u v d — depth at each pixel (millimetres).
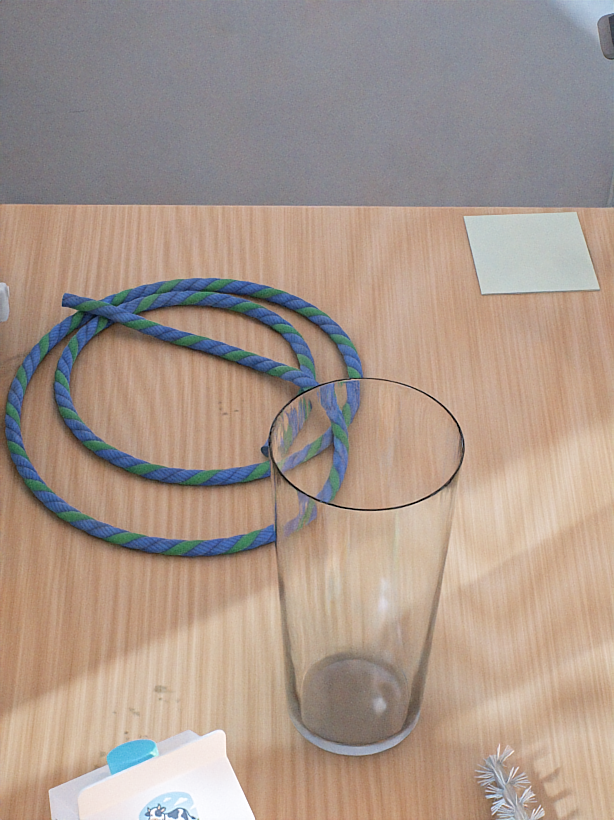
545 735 896
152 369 1076
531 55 2375
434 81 2396
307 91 2403
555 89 2406
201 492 1007
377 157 2466
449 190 2500
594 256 1156
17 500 1001
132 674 918
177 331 1087
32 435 1036
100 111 2417
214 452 1029
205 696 910
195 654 928
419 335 1101
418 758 886
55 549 976
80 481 1011
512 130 2443
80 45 2357
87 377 1070
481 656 930
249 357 1072
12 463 1020
